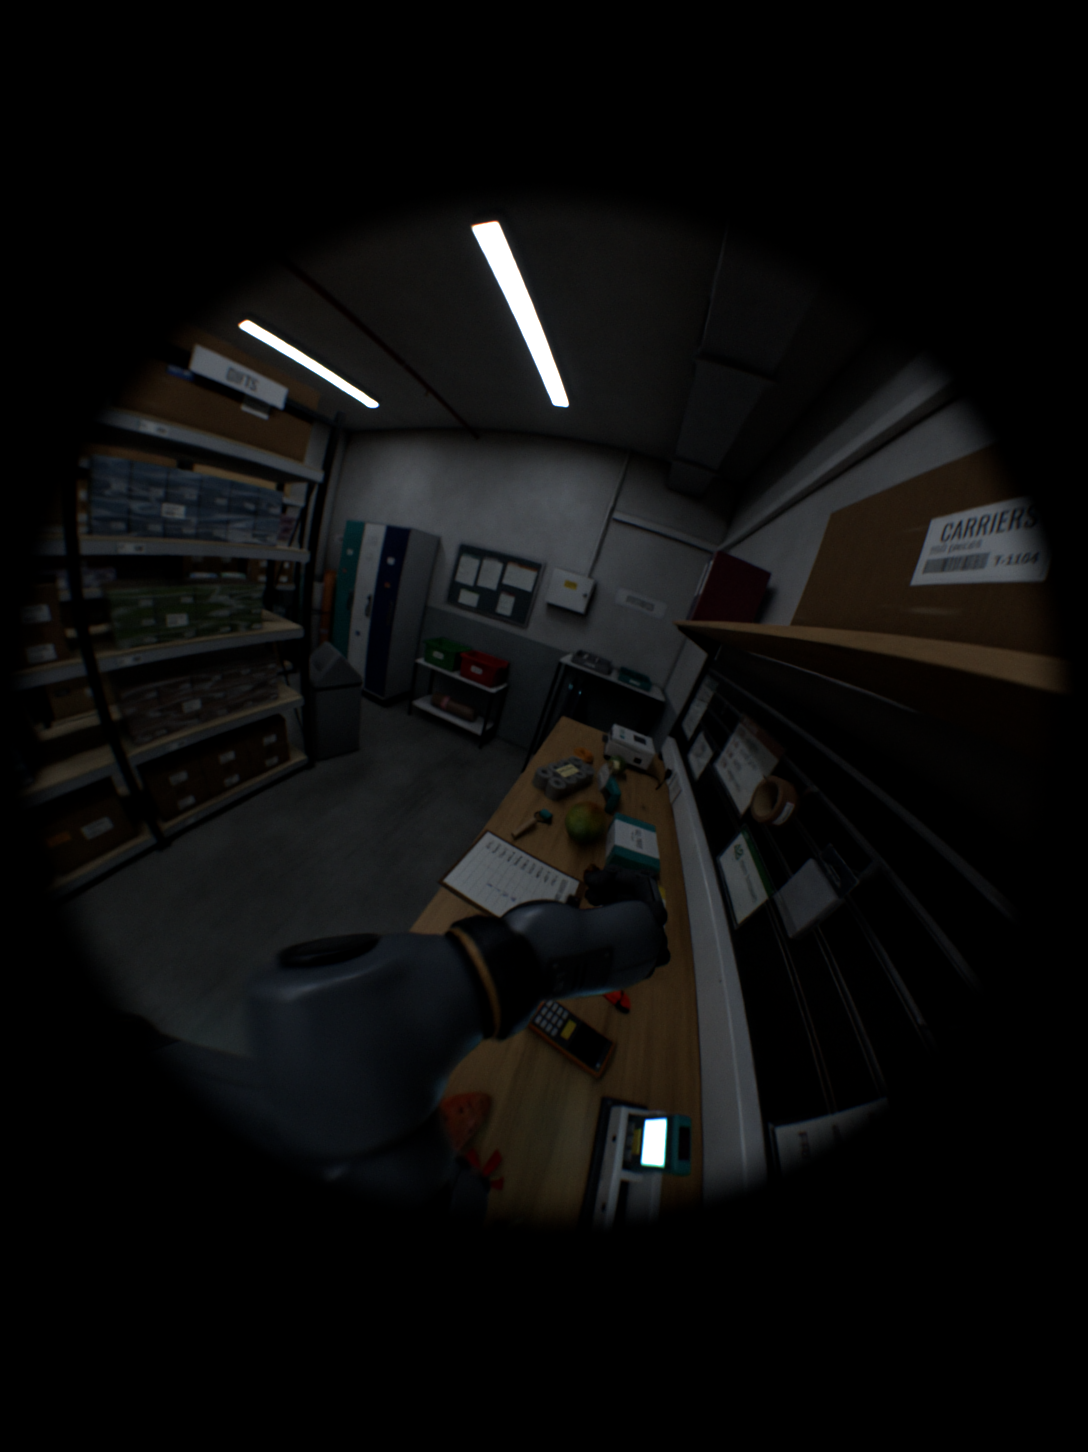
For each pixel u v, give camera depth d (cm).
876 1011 16.2
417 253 52.2
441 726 296.4
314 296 67.1
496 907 60.1
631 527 216.8
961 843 16.6
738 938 46.0
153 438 44.6
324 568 318.1
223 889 90.5
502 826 85.4
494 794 228.2
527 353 113.5
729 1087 23.8
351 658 284.3
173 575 161.5
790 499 90.1
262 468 89.6
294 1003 5.7
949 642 11.4
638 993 47.9
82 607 43.4
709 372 76.0
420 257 54.3
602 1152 20.4
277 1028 5.1
